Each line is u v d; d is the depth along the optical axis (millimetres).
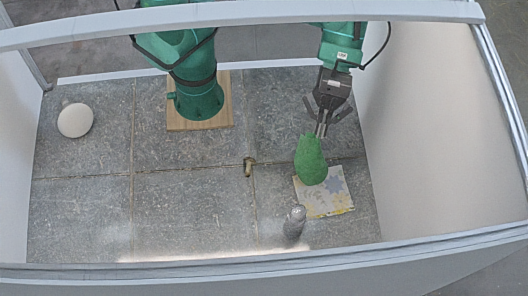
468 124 745
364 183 1356
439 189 884
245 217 1306
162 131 1417
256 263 499
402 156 1088
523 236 508
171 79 1480
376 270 527
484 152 694
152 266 490
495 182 662
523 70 2596
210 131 1420
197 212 1309
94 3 2732
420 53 925
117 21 615
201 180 1351
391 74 1118
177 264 492
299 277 508
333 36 1012
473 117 724
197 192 1335
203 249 1264
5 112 1172
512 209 611
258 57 2557
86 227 1280
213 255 1258
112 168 1361
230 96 1456
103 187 1334
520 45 2688
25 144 1309
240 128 1426
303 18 628
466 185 765
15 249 1163
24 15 2705
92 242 1262
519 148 561
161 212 1307
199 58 1181
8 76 1193
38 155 1373
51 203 1307
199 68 1206
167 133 1414
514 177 604
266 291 590
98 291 517
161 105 1456
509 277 2036
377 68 1223
